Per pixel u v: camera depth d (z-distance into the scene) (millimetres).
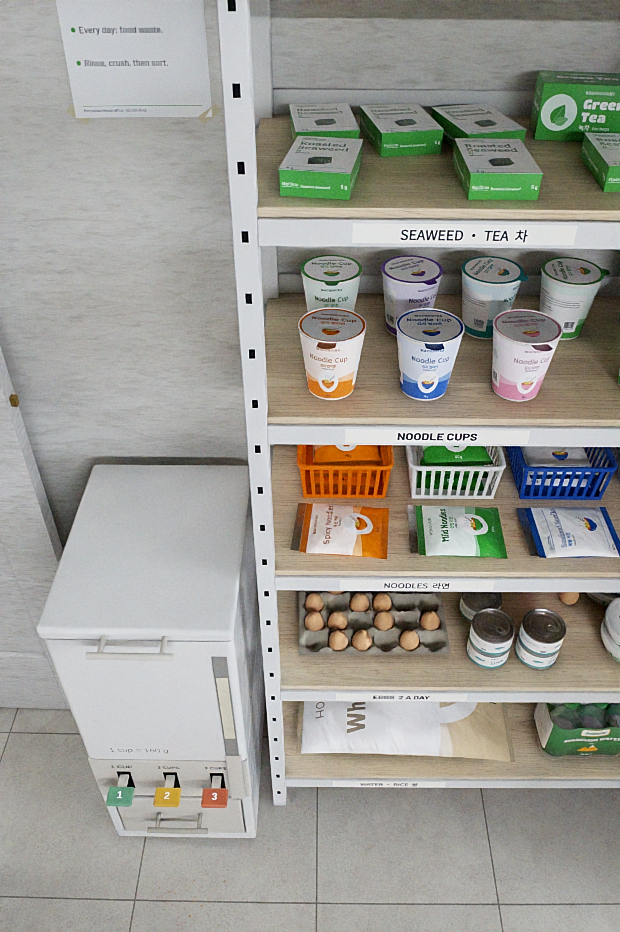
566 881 1687
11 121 1170
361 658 1547
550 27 1078
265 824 1786
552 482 1376
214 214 1266
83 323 1404
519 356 1035
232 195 855
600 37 1085
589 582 1280
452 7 1063
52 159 1208
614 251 1300
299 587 1296
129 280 1346
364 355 1187
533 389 1082
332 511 1347
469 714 1764
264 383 1023
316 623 1558
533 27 1078
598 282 1152
